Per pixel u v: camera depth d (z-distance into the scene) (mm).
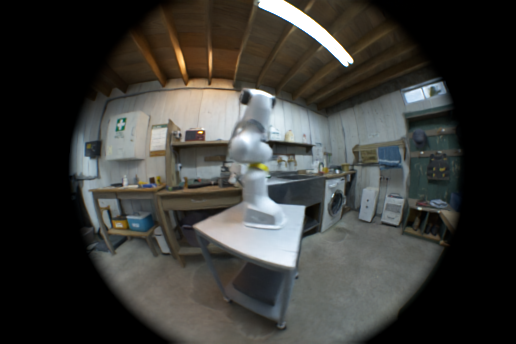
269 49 799
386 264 410
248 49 781
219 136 1296
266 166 480
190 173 1146
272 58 837
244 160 391
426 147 488
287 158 1742
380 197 1217
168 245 661
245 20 416
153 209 883
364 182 1548
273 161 1635
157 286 307
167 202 618
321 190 1238
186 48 547
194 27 356
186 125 1091
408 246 412
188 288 419
